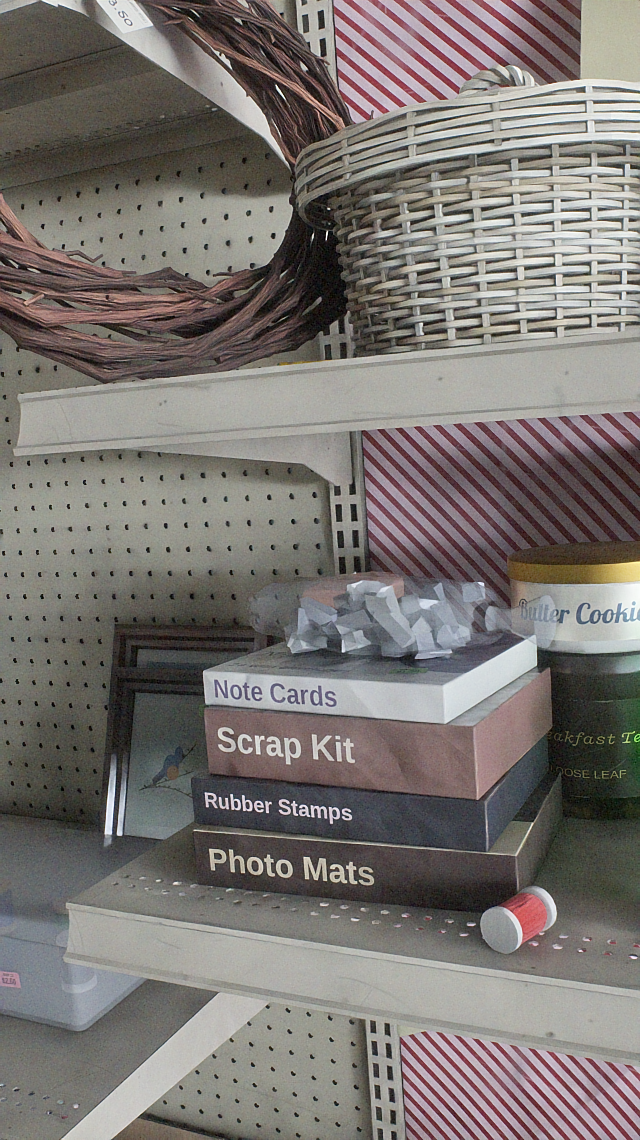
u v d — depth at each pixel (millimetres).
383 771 610
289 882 637
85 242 1137
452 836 596
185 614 1149
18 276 556
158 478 1139
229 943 601
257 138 1036
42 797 1274
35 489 1213
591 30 825
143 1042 765
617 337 467
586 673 708
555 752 731
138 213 1104
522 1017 527
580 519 952
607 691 708
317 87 748
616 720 709
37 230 1162
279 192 1034
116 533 1173
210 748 664
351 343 1014
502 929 547
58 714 1245
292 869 635
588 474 943
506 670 665
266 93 752
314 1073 1163
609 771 714
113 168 1110
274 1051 1181
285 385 542
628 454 925
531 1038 521
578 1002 516
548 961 536
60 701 1241
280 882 639
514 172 540
